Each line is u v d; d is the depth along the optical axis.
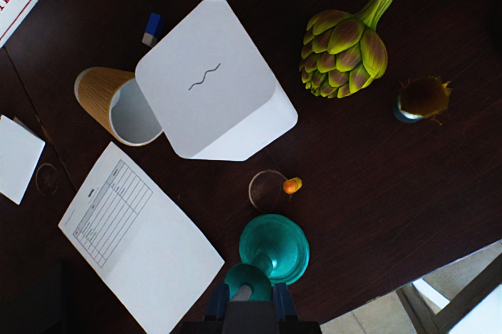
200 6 0.214
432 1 0.292
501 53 0.274
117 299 0.438
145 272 0.418
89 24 0.447
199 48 0.215
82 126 0.455
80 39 0.454
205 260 0.379
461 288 0.917
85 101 0.346
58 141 0.474
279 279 0.342
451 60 0.288
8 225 0.520
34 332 0.434
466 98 0.284
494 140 0.277
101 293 0.448
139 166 0.420
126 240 0.428
